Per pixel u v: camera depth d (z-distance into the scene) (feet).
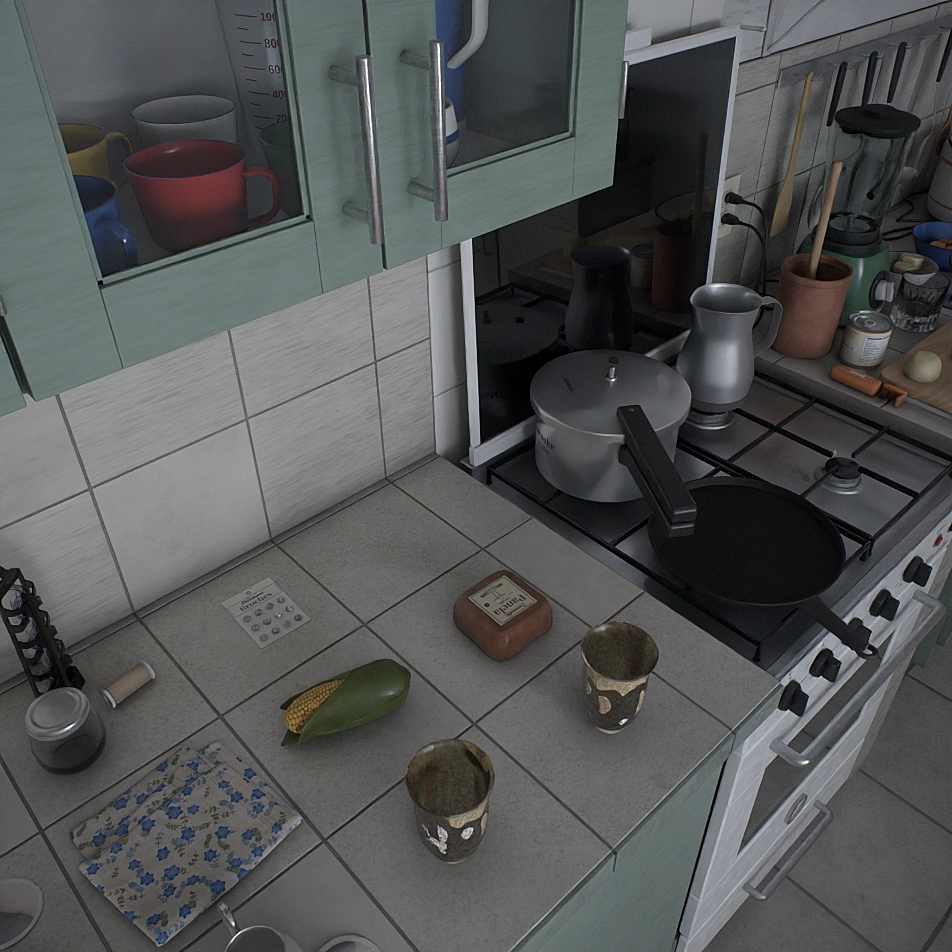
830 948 5.383
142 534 3.472
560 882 2.715
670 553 3.862
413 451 4.372
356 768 3.039
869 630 3.920
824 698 4.342
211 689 3.313
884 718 6.111
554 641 3.485
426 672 3.368
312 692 3.086
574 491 4.153
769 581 3.720
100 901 2.681
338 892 2.697
